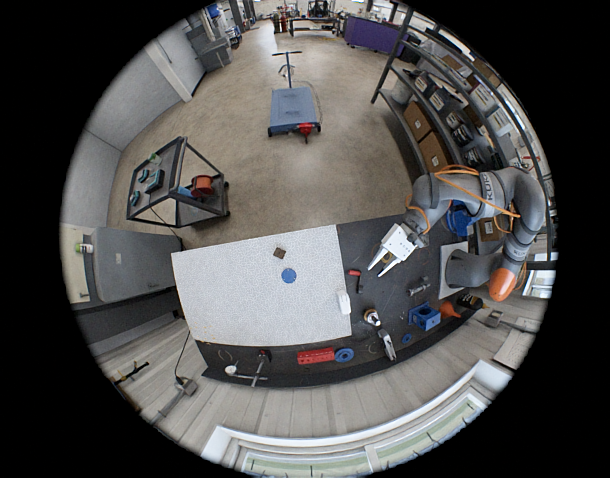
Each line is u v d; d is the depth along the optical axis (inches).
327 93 66.16
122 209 60.30
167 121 66.47
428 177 13.04
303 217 59.88
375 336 23.86
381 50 69.90
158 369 14.39
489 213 8.46
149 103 46.13
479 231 28.09
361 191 60.90
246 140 62.92
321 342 23.82
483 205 8.57
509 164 10.92
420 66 69.53
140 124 59.04
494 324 11.24
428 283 23.50
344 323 24.11
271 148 62.43
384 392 14.39
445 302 23.77
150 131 66.47
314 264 24.97
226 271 24.76
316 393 18.15
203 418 6.71
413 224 15.46
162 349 24.32
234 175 61.34
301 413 13.09
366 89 67.30
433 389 9.50
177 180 25.04
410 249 17.28
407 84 33.81
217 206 53.49
